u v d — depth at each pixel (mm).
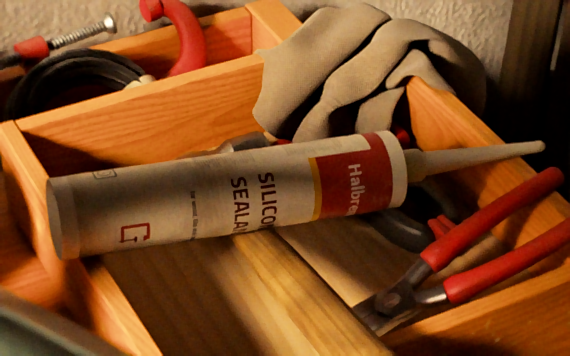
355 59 990
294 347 860
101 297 804
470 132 935
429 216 960
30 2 1123
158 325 873
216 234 837
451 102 956
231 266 917
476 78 1033
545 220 882
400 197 865
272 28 1161
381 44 983
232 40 1187
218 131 1012
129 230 809
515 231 919
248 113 1016
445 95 963
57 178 813
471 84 1029
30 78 1060
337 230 947
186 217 818
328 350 738
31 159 900
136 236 813
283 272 810
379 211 929
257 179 830
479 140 927
